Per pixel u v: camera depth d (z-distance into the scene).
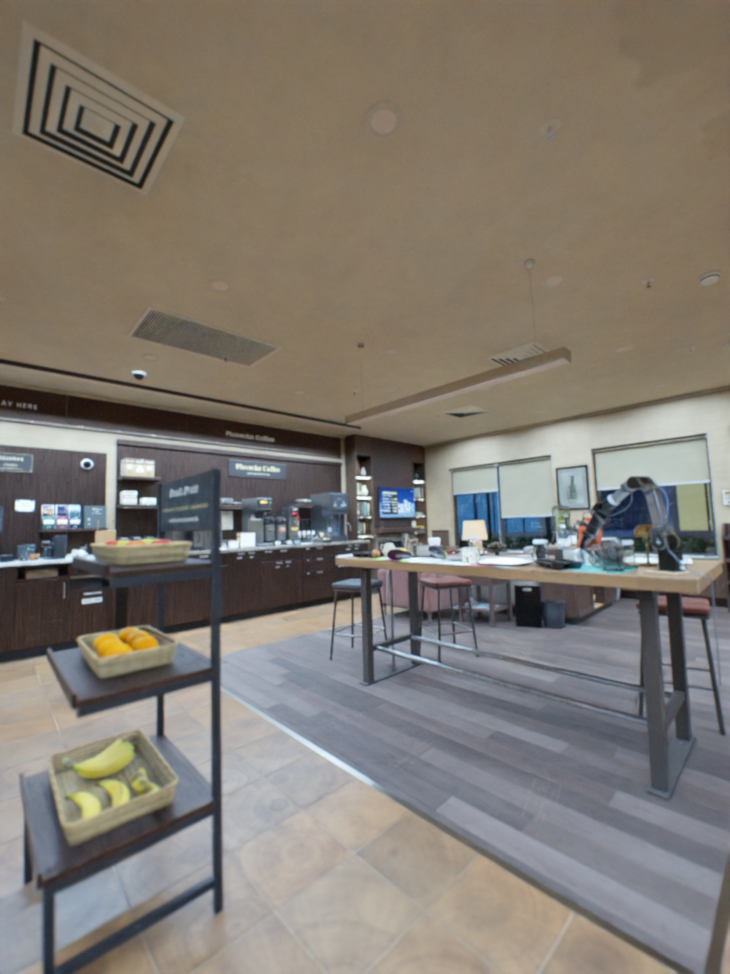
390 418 6.216
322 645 3.971
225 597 4.964
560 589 4.523
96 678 1.176
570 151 1.737
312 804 1.692
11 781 1.871
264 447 6.226
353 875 1.334
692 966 1.004
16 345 3.393
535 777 1.824
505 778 1.826
